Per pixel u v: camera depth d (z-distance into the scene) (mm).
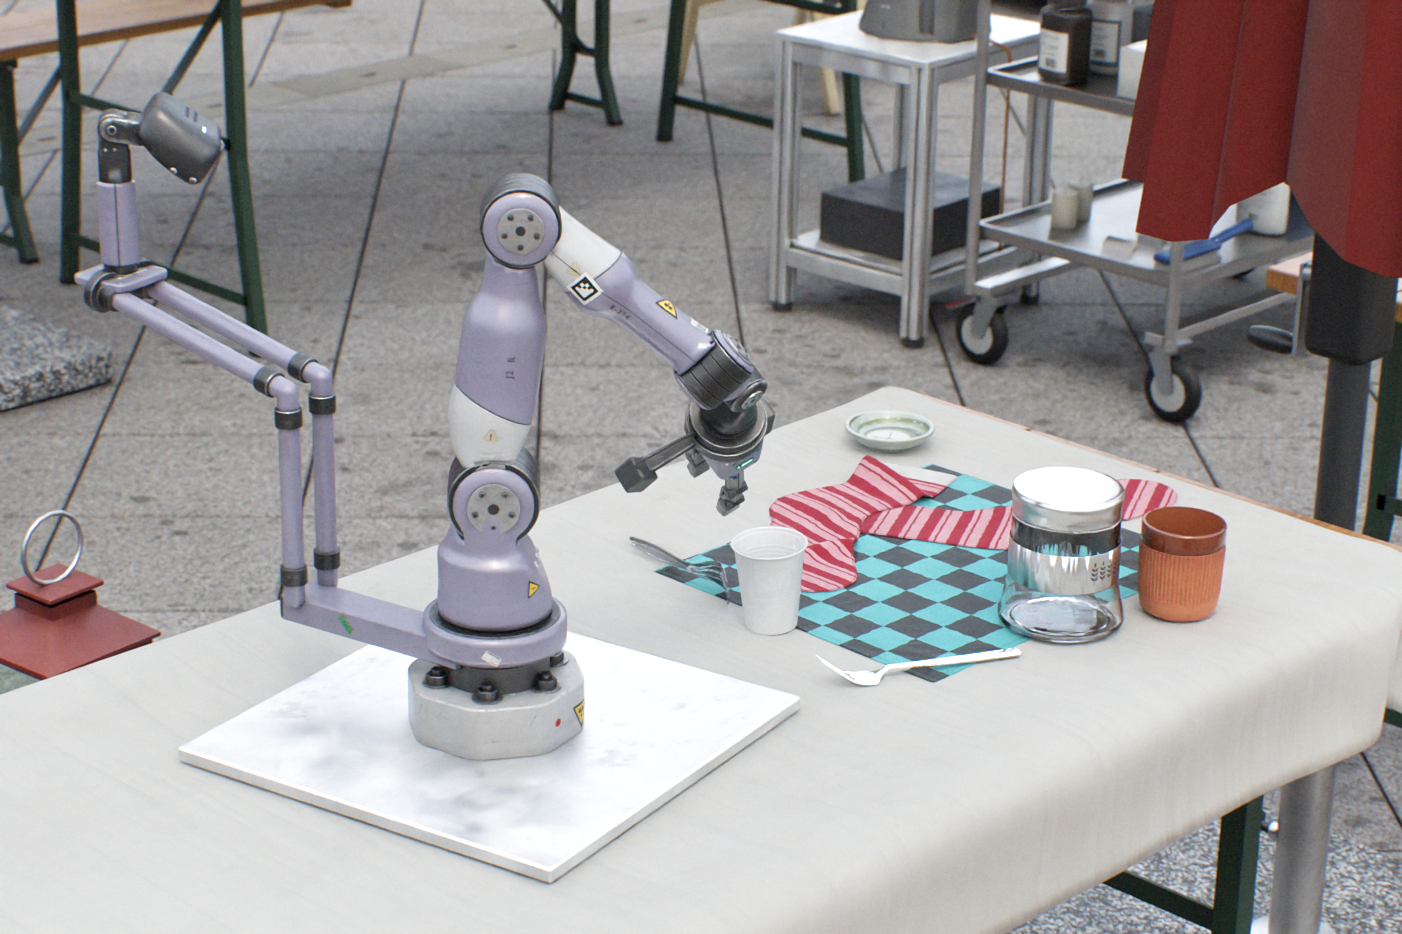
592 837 2331
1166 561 2745
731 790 2442
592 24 8682
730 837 2358
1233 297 6312
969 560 2909
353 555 4906
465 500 2410
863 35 5943
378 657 2639
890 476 3064
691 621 2761
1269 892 3755
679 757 2464
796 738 2535
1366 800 4142
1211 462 5381
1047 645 2724
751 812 2403
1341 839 3891
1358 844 3879
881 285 5961
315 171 7122
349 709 2539
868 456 3094
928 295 5932
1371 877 3796
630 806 2381
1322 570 2897
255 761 2444
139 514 5058
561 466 5306
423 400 5618
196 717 2552
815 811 2394
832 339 6001
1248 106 3158
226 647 2672
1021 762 2484
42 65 8087
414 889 2279
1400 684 2893
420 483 5215
